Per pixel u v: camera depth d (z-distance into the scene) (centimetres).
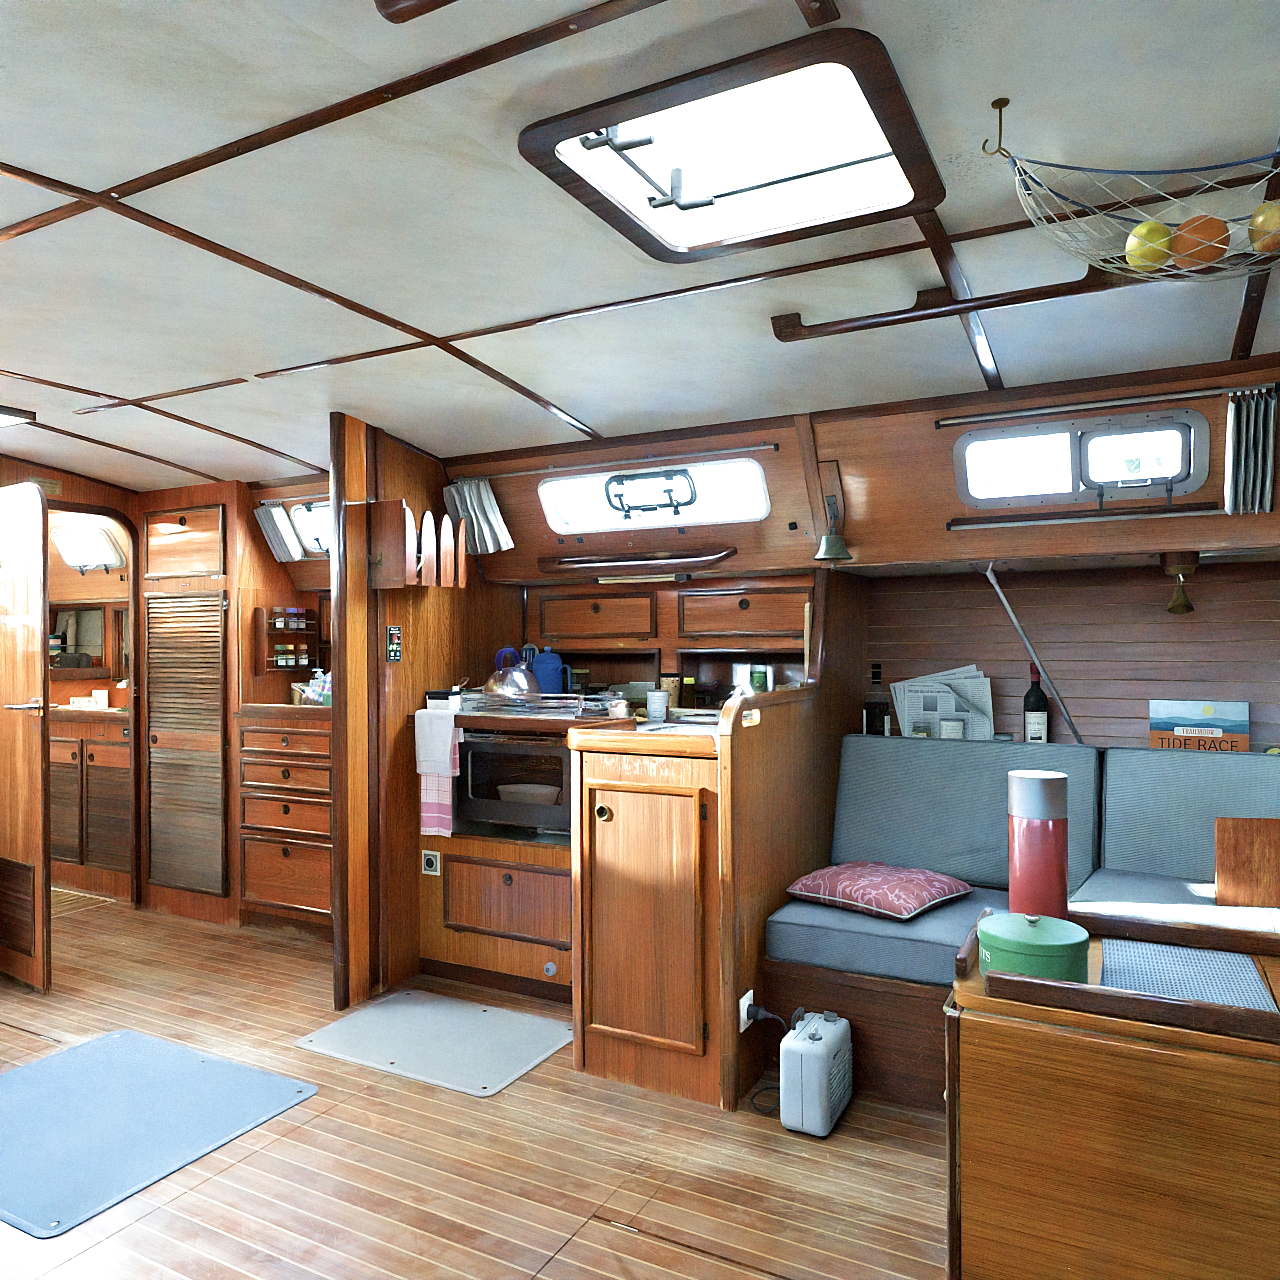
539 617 389.3
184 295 210.7
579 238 182.4
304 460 361.5
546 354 249.6
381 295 211.5
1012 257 189.7
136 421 323.3
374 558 315.6
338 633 303.3
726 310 219.0
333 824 304.3
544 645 390.4
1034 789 140.2
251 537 399.4
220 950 364.2
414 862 335.1
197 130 141.8
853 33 120.0
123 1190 203.7
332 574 304.1
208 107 135.1
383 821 319.1
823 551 291.6
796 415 284.2
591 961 255.0
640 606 367.6
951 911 256.9
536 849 313.7
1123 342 226.1
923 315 204.6
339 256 190.1
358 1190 203.8
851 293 208.1
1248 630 291.7
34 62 121.2
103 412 314.8
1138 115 140.8
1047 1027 117.1
